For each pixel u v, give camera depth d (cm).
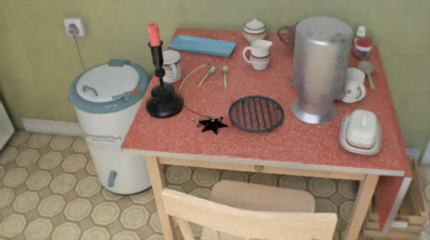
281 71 151.2
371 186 125.6
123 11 181.5
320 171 125.7
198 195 202.9
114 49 196.1
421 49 170.4
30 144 235.4
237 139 124.6
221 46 165.3
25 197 204.8
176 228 188.4
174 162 134.0
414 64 175.7
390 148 118.8
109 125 170.0
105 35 191.5
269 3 168.5
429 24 162.3
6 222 192.8
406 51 172.3
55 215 195.8
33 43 200.9
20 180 213.9
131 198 202.8
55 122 235.8
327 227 88.7
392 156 116.3
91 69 182.8
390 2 159.3
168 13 178.9
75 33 186.0
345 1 162.4
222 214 90.6
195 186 207.3
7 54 208.3
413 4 158.0
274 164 118.1
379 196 139.2
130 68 181.8
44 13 188.2
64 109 228.6
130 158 184.9
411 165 192.0
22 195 205.9
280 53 160.7
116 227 189.7
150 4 177.2
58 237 186.0
